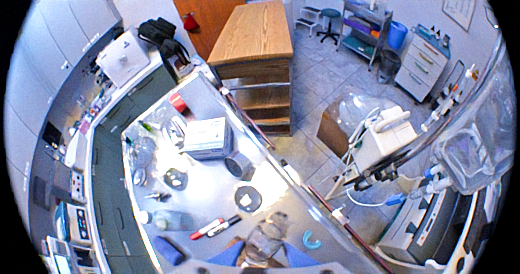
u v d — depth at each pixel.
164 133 0.643
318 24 2.687
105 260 0.380
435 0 0.621
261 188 0.475
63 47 0.515
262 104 1.286
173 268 0.343
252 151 0.548
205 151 0.498
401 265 0.408
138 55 1.135
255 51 0.841
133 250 0.701
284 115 1.460
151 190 0.516
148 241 0.398
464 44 0.529
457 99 0.921
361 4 1.474
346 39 2.079
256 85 1.044
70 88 0.943
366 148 0.385
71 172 0.558
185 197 0.489
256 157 0.534
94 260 0.304
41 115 0.379
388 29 1.545
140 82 1.252
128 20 1.147
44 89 0.436
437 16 0.738
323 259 0.323
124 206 0.967
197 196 0.487
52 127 0.633
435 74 1.004
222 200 0.471
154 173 0.556
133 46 1.047
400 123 0.336
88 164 0.767
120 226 0.761
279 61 0.890
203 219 0.442
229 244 0.374
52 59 0.442
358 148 0.432
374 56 1.809
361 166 0.426
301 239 0.371
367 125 0.366
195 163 0.556
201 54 1.992
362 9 1.422
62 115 0.894
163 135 0.656
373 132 0.345
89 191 0.638
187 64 1.558
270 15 1.114
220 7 1.713
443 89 1.170
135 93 1.274
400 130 0.327
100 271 0.285
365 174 0.353
